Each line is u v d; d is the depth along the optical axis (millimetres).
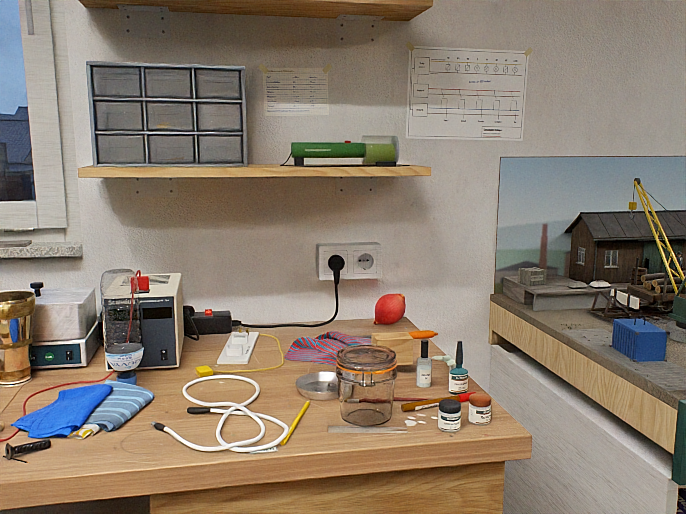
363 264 1571
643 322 1210
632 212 1619
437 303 1650
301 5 1335
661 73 1653
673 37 1642
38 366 1241
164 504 937
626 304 1432
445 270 1638
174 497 938
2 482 848
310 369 1258
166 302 1222
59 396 1085
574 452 1293
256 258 1543
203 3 1324
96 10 1386
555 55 1593
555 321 1416
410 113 1550
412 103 1546
